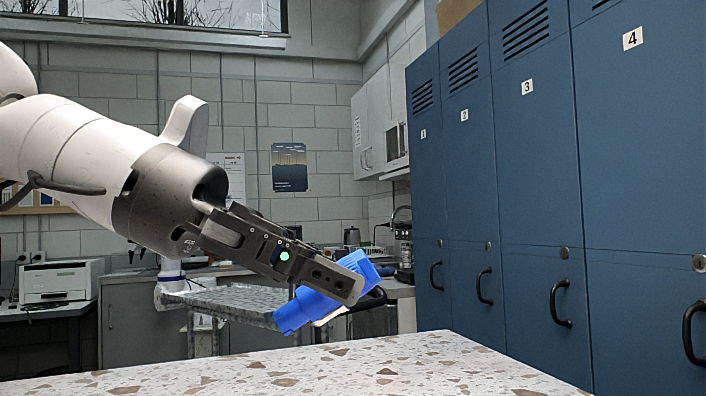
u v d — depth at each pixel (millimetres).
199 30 3714
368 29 3905
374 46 3732
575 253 982
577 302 980
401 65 2608
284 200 3833
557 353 1043
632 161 841
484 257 1322
